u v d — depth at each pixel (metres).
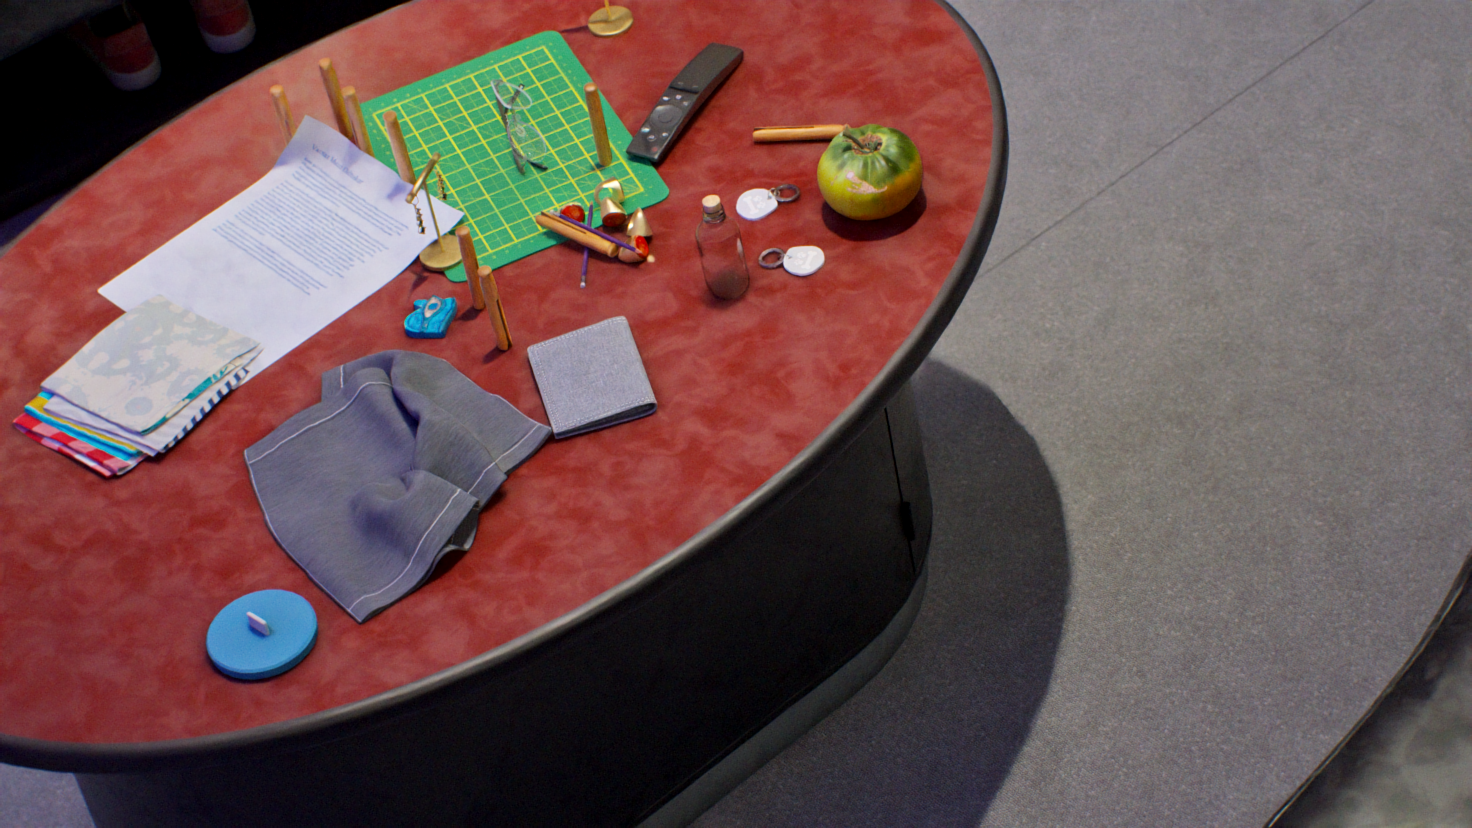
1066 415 4.059
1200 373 4.073
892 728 3.783
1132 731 3.732
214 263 3.614
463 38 3.804
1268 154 4.308
